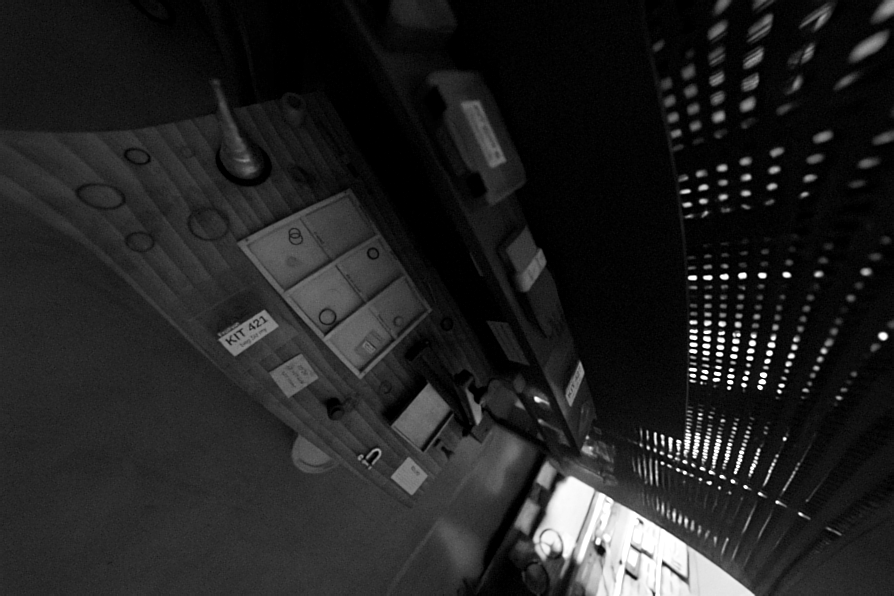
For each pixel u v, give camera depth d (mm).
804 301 226
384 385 606
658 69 218
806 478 351
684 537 840
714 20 164
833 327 224
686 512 740
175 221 353
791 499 396
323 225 515
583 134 254
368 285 581
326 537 1212
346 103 493
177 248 355
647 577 1630
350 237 554
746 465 416
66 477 690
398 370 633
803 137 170
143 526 780
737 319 287
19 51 677
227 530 933
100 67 744
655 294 312
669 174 220
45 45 697
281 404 455
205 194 380
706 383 380
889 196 167
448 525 1811
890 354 216
